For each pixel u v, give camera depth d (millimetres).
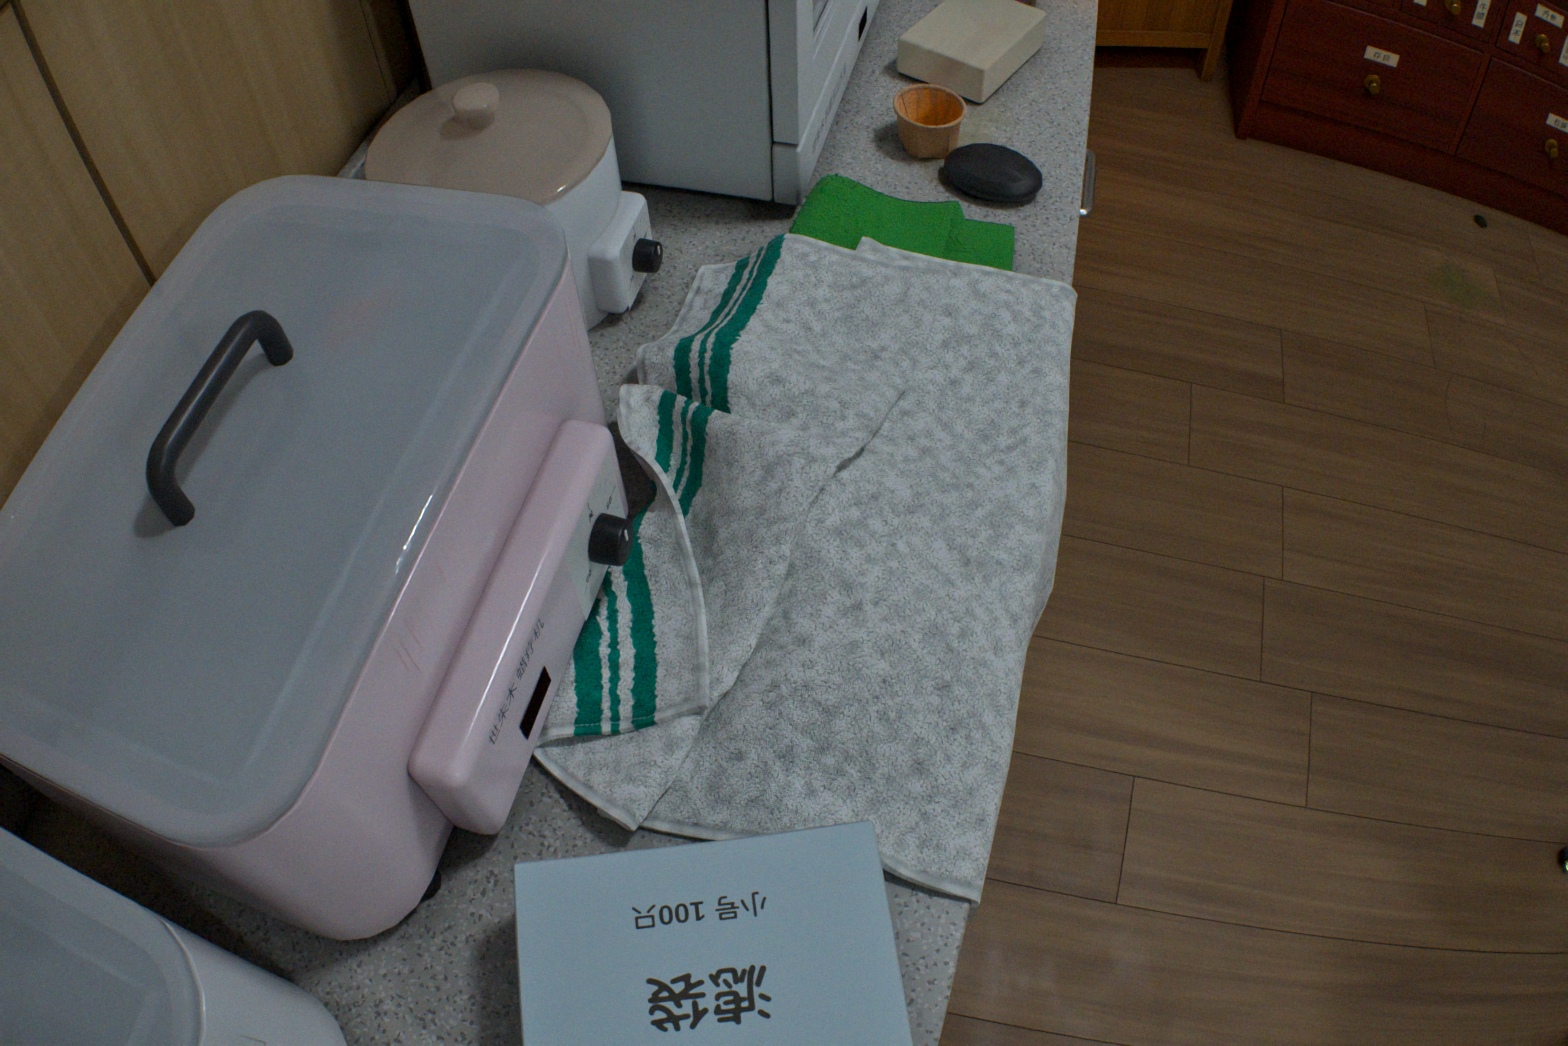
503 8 733
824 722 565
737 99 751
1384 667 1440
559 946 467
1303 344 1797
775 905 474
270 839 403
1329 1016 1168
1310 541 1569
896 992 449
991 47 893
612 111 789
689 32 714
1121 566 1563
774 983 454
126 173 587
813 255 747
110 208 585
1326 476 1636
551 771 581
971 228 811
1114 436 1698
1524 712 1372
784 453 618
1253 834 1321
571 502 569
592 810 575
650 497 689
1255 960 1224
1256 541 1575
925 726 572
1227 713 1421
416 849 517
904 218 801
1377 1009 1162
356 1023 510
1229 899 1274
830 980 453
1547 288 1877
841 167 865
